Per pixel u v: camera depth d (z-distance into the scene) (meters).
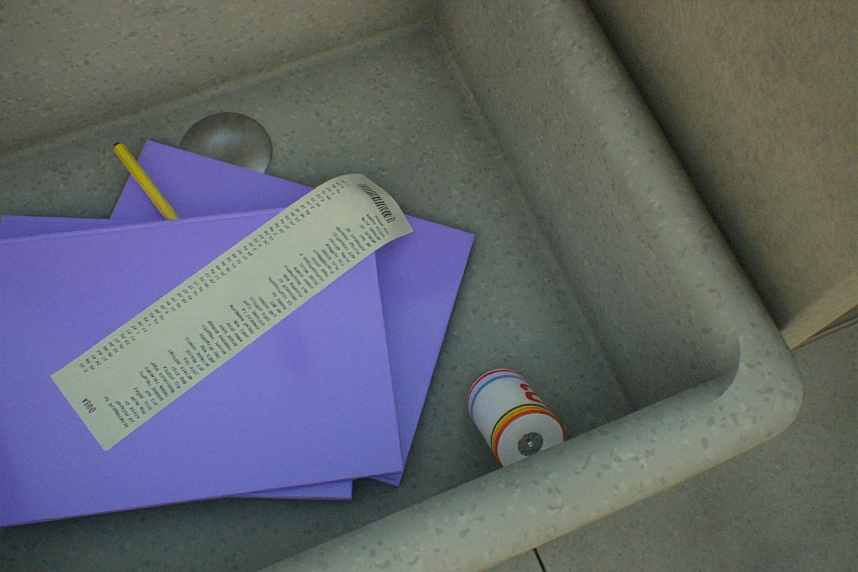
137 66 0.574
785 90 0.378
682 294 0.435
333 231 0.552
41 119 0.583
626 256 0.481
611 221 0.483
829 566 0.980
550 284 0.585
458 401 0.555
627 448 0.397
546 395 0.558
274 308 0.535
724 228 0.464
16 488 0.498
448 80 0.639
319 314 0.536
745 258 0.455
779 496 1.005
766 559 0.980
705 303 0.428
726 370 0.421
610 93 0.463
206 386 0.520
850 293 0.423
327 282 0.542
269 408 0.517
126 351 0.524
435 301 0.568
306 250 0.547
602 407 0.557
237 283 0.539
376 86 0.635
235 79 0.626
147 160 0.596
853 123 0.347
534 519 0.386
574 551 0.975
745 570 0.975
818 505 1.003
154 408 0.514
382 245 0.552
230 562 0.515
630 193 0.453
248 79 0.630
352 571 0.373
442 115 0.628
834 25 0.338
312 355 0.528
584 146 0.482
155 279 0.539
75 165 0.603
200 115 0.621
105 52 0.550
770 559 0.980
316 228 0.552
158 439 0.510
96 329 0.528
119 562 0.513
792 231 0.409
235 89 0.629
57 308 0.531
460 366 0.563
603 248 0.507
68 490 0.499
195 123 0.618
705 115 0.443
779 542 0.987
